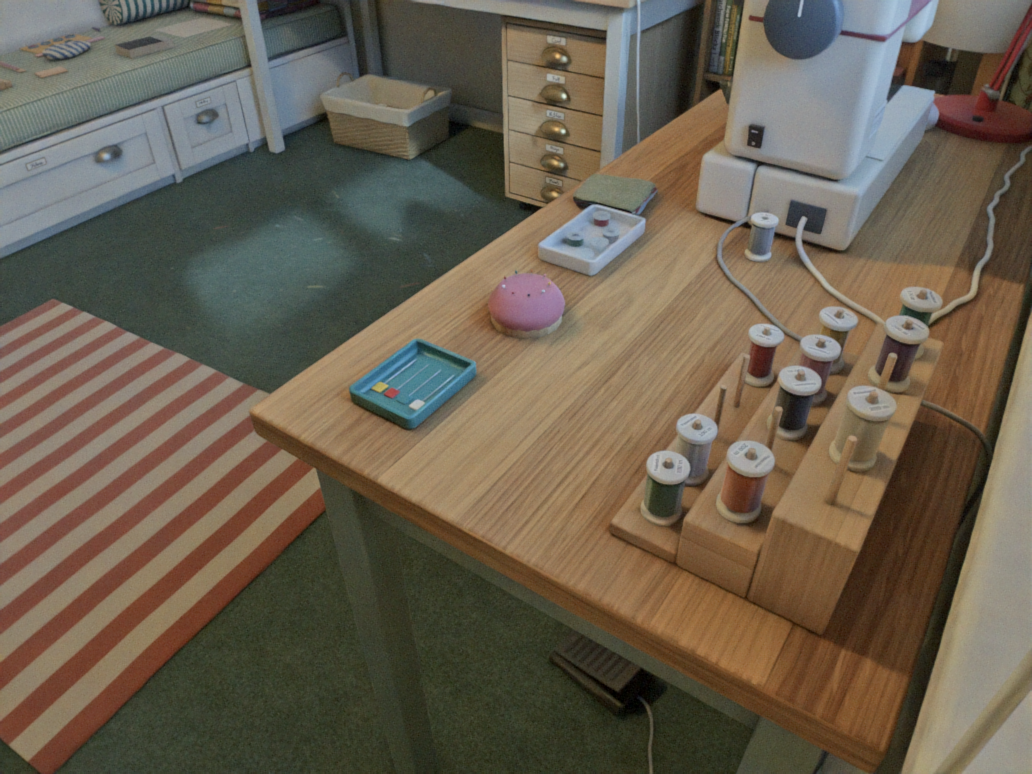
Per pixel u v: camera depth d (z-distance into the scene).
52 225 2.467
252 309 2.105
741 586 0.475
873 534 0.519
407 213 2.552
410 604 1.352
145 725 1.174
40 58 2.599
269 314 2.084
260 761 1.131
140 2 2.904
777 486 0.492
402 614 0.829
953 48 1.458
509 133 2.371
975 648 0.217
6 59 2.612
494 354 0.685
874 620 0.466
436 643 1.290
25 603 1.345
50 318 2.077
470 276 0.791
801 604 0.452
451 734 1.165
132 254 2.364
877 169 0.820
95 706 1.192
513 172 2.445
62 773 1.111
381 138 2.901
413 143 2.877
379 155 2.948
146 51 2.574
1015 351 0.830
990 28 1.285
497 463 0.578
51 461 1.634
